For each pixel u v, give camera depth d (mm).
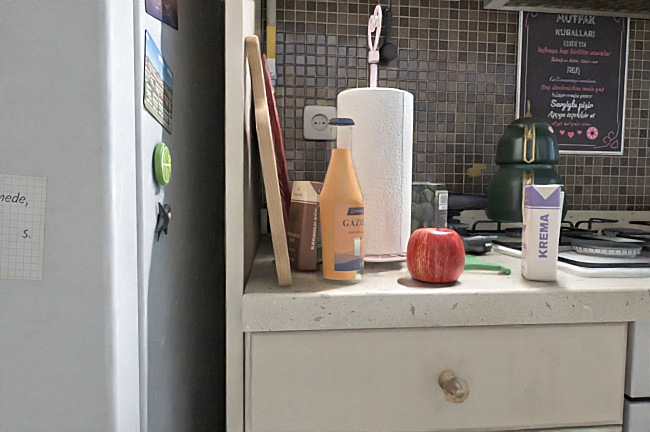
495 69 1138
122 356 353
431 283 549
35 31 317
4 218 322
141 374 413
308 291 500
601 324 564
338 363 526
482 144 1146
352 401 531
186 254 601
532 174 856
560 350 559
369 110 611
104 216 331
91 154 327
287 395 521
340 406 530
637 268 612
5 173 321
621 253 692
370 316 501
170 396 512
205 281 765
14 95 318
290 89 1080
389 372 534
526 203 581
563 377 562
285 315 490
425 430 545
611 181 1196
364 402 533
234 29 506
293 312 491
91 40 322
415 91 1117
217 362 928
